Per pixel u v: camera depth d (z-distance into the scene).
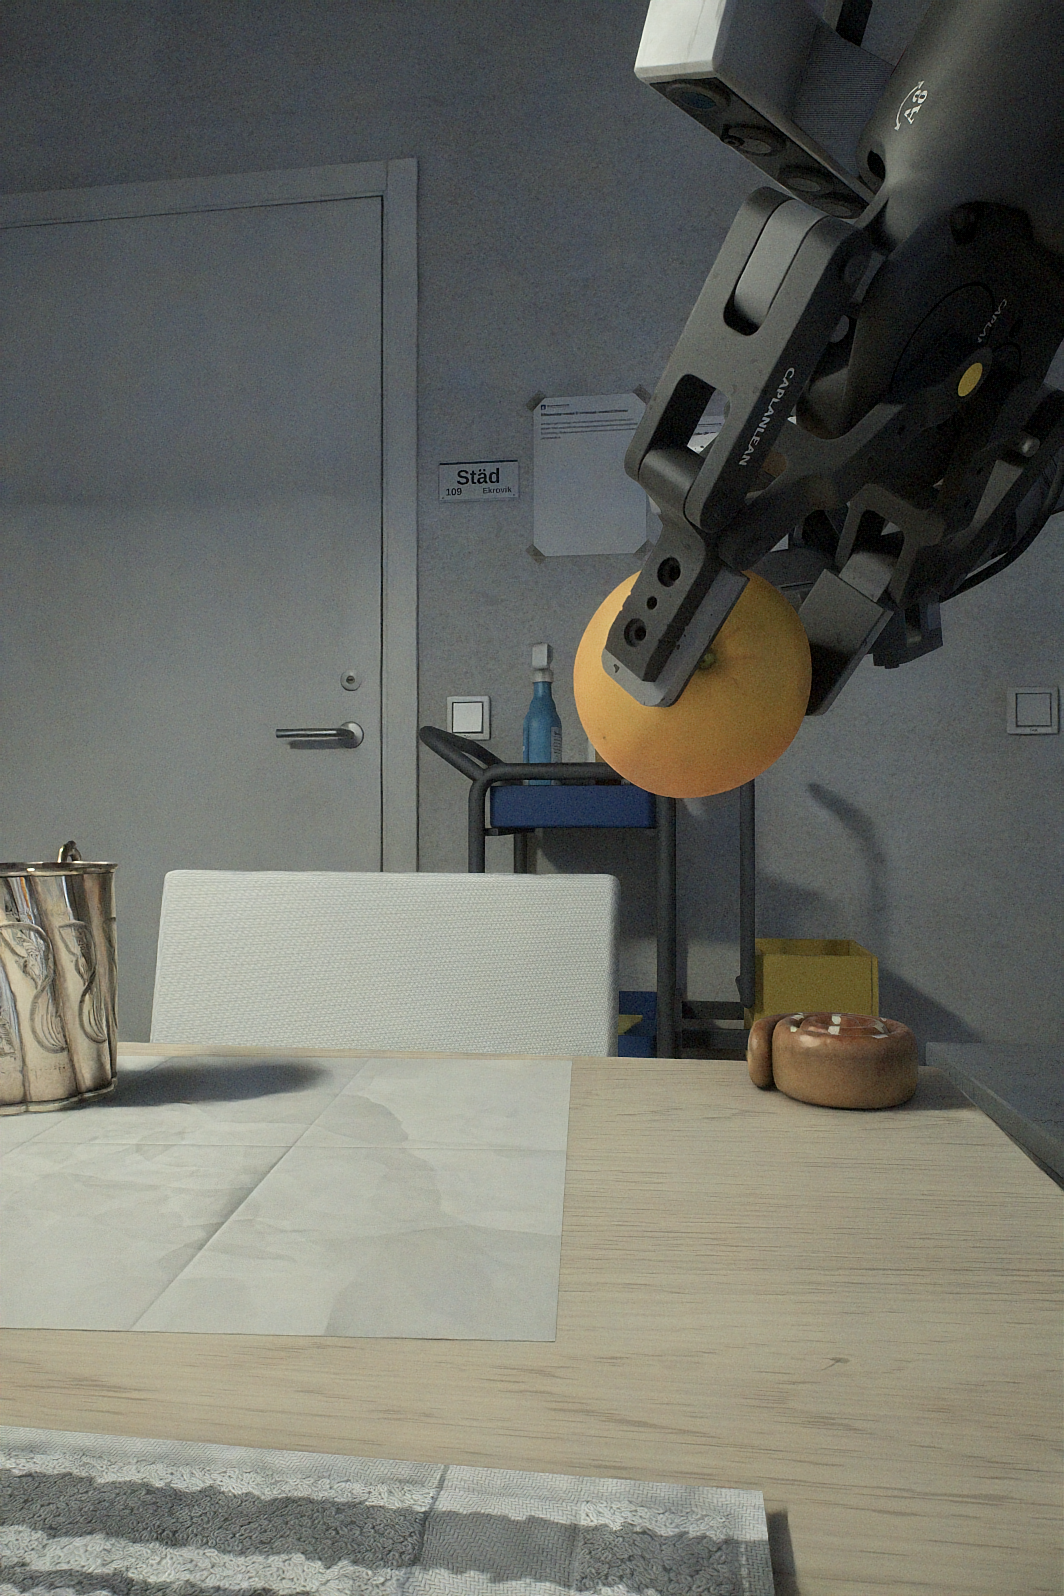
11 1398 0.235
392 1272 0.299
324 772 2.065
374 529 2.055
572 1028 0.859
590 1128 0.437
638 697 0.257
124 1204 0.351
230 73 2.118
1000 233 0.214
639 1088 0.500
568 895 0.878
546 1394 0.236
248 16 2.113
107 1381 0.242
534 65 2.033
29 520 2.155
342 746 2.060
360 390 2.062
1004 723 1.903
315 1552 0.180
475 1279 0.294
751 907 1.582
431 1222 0.335
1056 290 0.238
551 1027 0.863
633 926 1.991
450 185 2.053
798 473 0.228
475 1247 0.316
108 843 2.125
